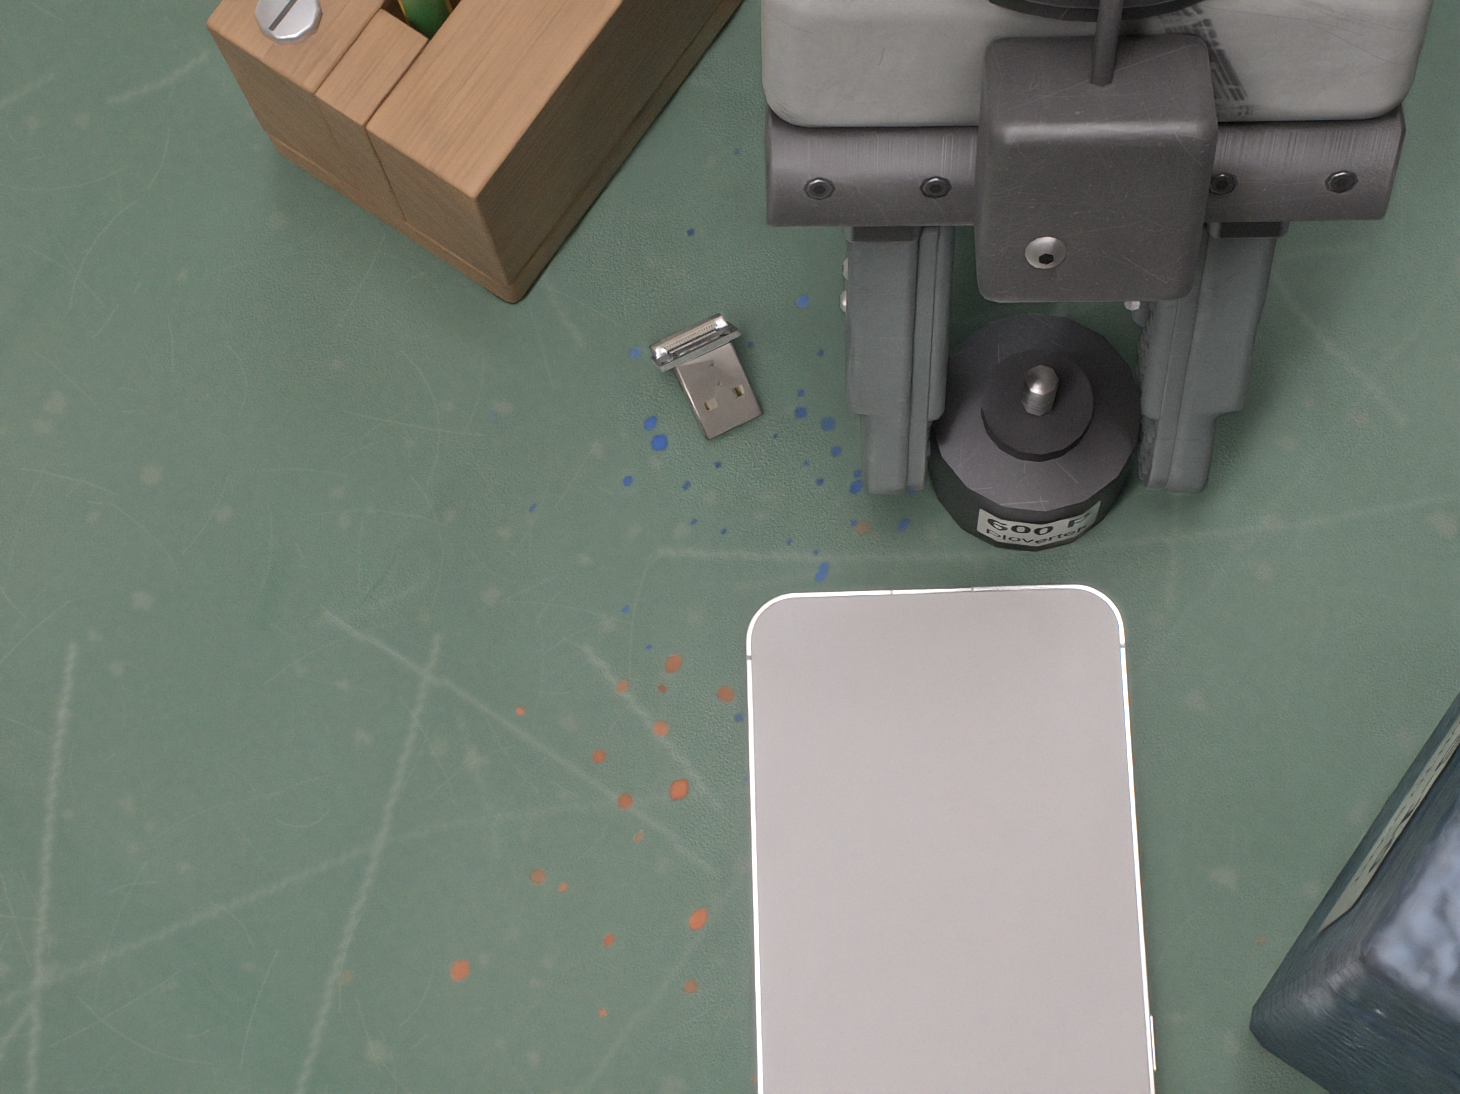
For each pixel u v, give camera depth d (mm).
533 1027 516
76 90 568
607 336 549
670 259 553
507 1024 516
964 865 512
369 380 549
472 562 539
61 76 569
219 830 528
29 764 533
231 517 544
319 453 546
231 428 548
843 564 535
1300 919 514
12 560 544
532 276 548
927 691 520
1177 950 514
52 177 563
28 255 560
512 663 534
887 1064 504
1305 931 500
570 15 501
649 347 546
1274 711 524
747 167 557
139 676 537
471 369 549
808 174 427
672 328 549
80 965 523
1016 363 504
